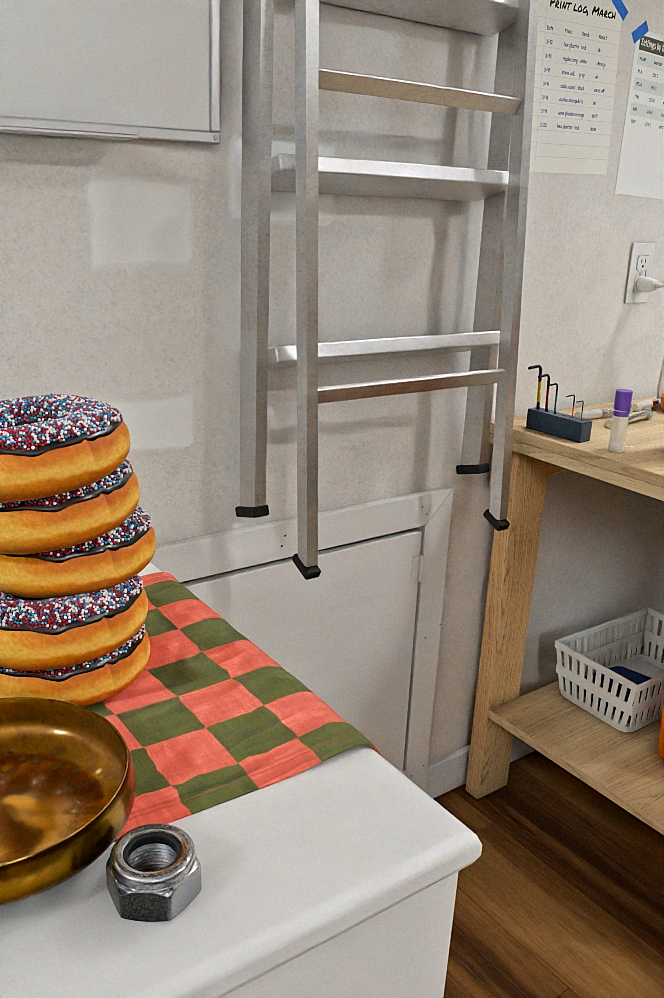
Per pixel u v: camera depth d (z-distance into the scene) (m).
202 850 0.322
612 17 1.411
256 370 1.141
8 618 0.374
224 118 1.079
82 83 0.959
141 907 0.286
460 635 1.655
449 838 0.334
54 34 0.927
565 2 1.343
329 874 0.313
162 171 1.053
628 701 1.577
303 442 1.133
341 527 1.375
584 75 1.413
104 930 0.284
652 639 1.856
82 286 1.039
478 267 1.374
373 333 1.318
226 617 1.293
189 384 1.162
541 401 1.591
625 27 1.436
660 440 1.413
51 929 0.283
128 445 0.386
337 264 1.243
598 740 1.587
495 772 1.757
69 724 0.369
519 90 1.207
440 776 1.730
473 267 1.396
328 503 1.365
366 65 1.173
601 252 1.567
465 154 1.318
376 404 1.363
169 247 1.087
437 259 1.348
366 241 1.260
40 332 1.026
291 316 1.224
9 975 0.265
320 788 0.360
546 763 1.874
